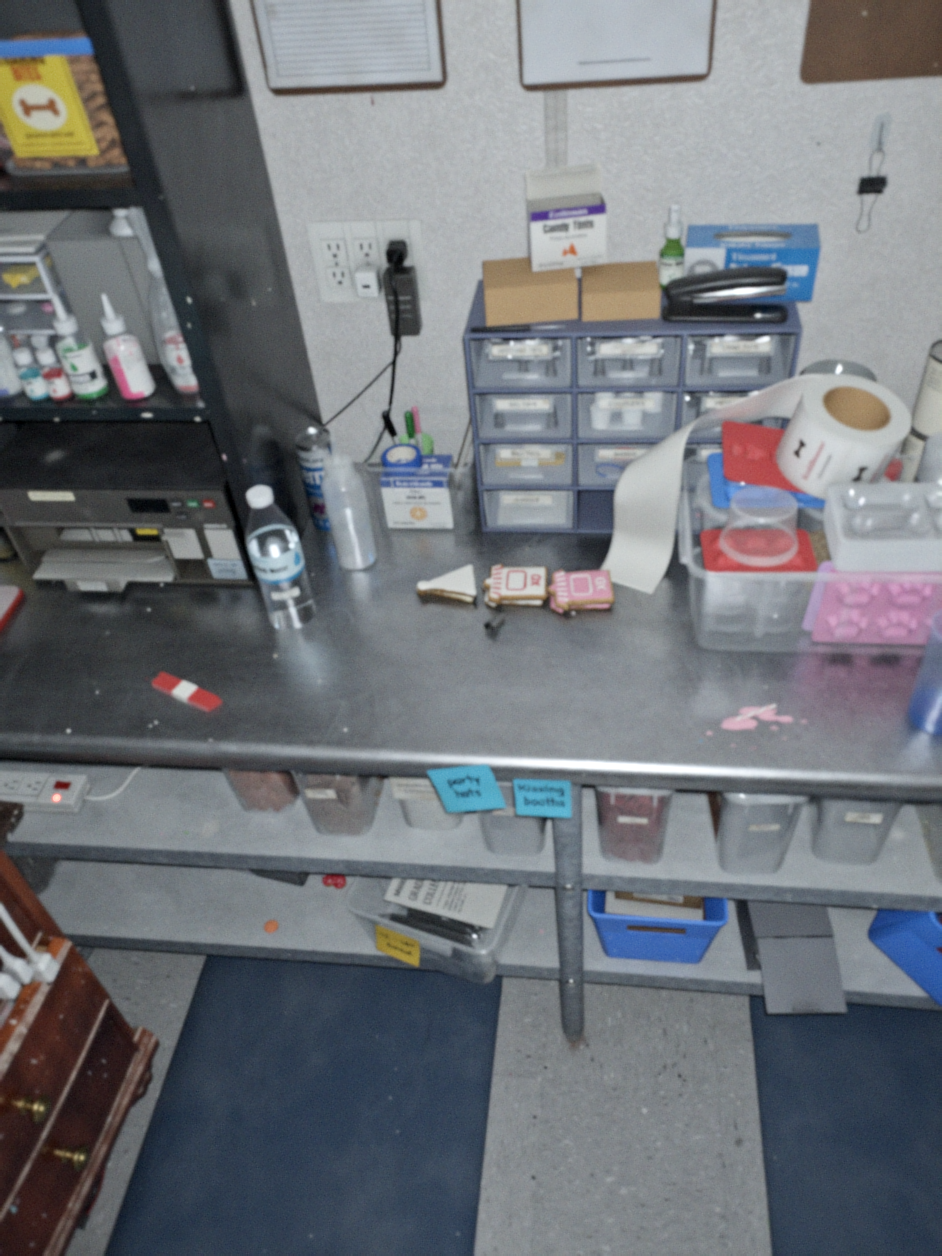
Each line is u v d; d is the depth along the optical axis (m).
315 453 1.364
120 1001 1.927
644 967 1.615
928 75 1.147
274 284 1.328
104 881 1.816
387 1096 1.740
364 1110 1.726
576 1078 1.755
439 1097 1.732
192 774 1.612
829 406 1.173
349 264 1.391
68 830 1.549
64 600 1.405
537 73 1.186
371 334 1.467
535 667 1.239
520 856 1.451
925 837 1.409
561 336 1.216
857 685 1.177
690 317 1.203
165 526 1.333
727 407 1.195
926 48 1.129
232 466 1.235
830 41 1.134
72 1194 1.405
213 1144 1.706
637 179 1.271
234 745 1.185
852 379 1.165
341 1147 1.686
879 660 1.203
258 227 1.266
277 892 1.770
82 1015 1.360
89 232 1.286
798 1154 1.626
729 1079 1.735
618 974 1.619
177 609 1.372
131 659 1.306
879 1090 1.688
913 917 1.431
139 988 1.944
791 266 1.199
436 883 1.633
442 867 1.456
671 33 1.144
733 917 1.667
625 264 1.258
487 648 1.270
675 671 1.216
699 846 1.441
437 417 1.553
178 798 1.578
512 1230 1.593
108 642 1.333
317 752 1.170
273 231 1.320
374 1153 1.675
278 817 1.536
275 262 1.330
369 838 1.494
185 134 1.054
